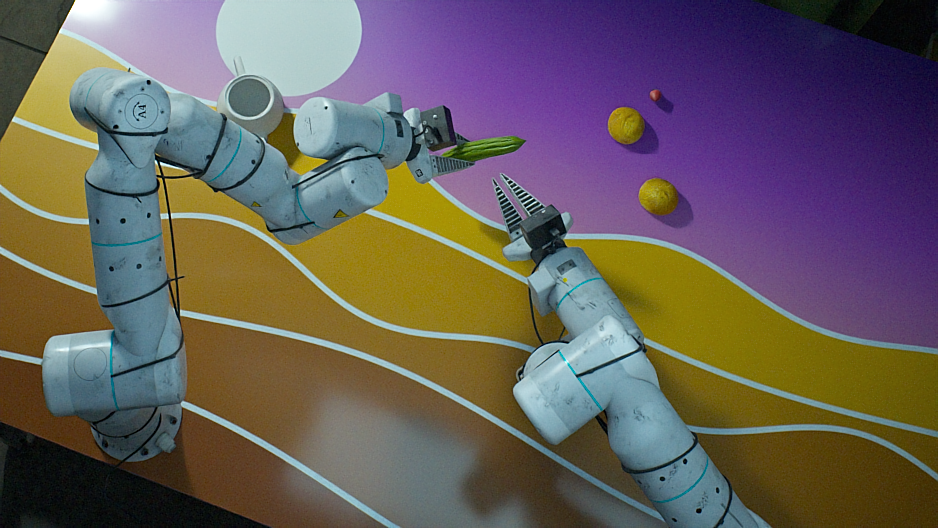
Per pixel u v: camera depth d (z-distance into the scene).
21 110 2.465
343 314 2.331
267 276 2.353
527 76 2.543
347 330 2.319
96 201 1.826
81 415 1.910
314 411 2.258
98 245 1.841
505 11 2.601
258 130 2.413
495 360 2.309
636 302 2.365
